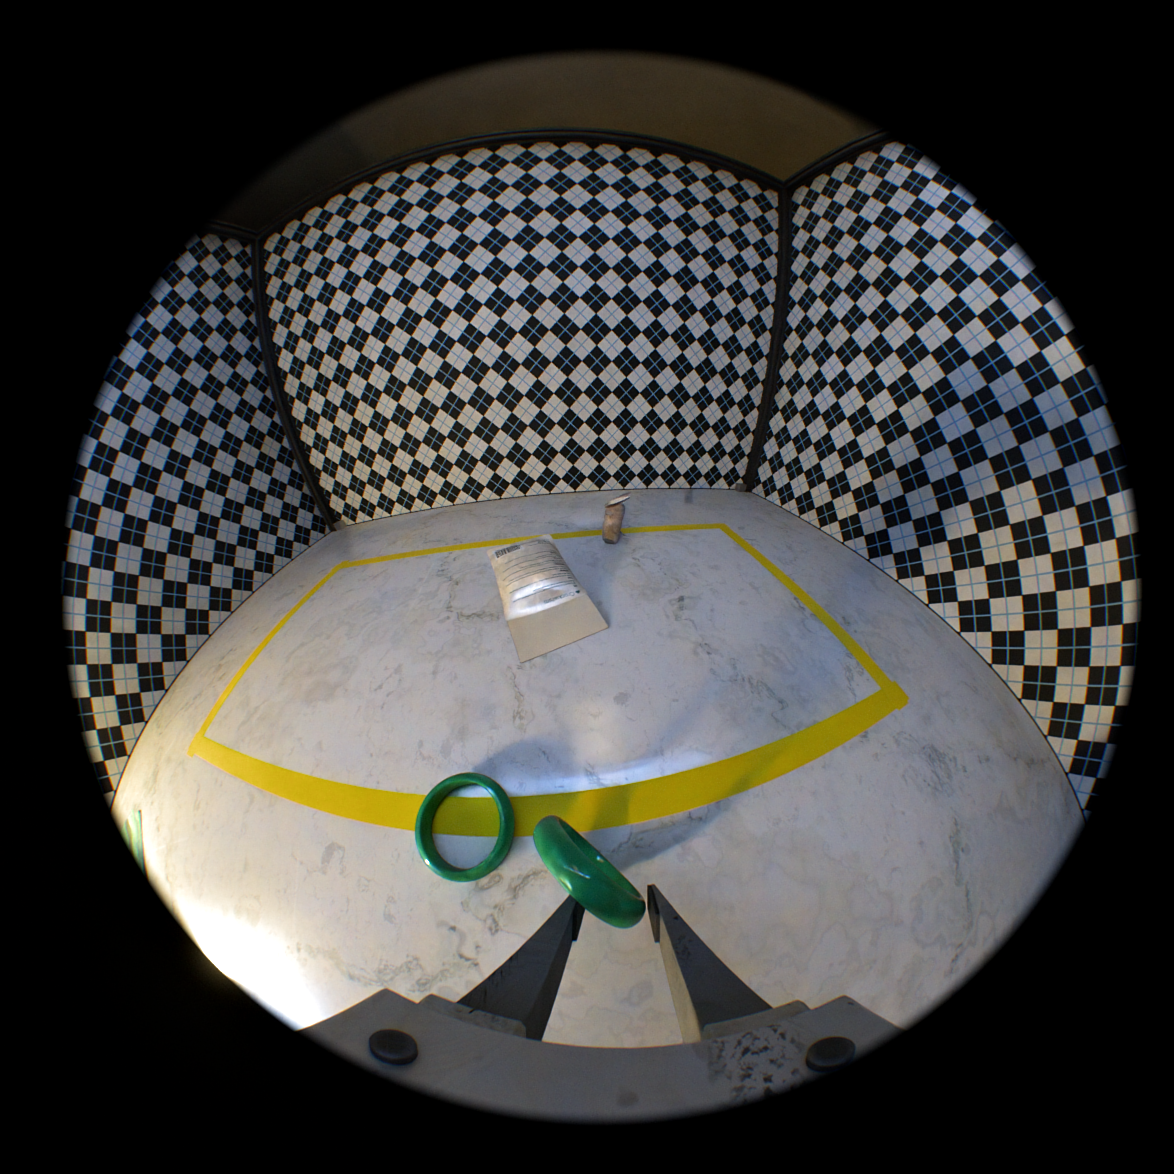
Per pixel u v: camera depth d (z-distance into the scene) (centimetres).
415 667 22.6
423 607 30.4
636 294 40.3
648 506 60.8
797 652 23.7
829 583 34.0
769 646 24.6
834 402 39.4
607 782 15.3
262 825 6.9
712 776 15.1
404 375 42.8
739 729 17.8
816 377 41.4
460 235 24.8
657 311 43.3
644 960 6.3
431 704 19.5
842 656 22.6
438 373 44.9
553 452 63.4
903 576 32.6
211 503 20.9
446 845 11.0
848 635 24.9
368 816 11.2
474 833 11.9
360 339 33.6
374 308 30.1
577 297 39.7
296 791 10.5
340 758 14.0
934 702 15.5
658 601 31.2
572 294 39.1
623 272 36.6
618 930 7.8
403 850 10.1
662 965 6.0
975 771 8.1
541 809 13.7
